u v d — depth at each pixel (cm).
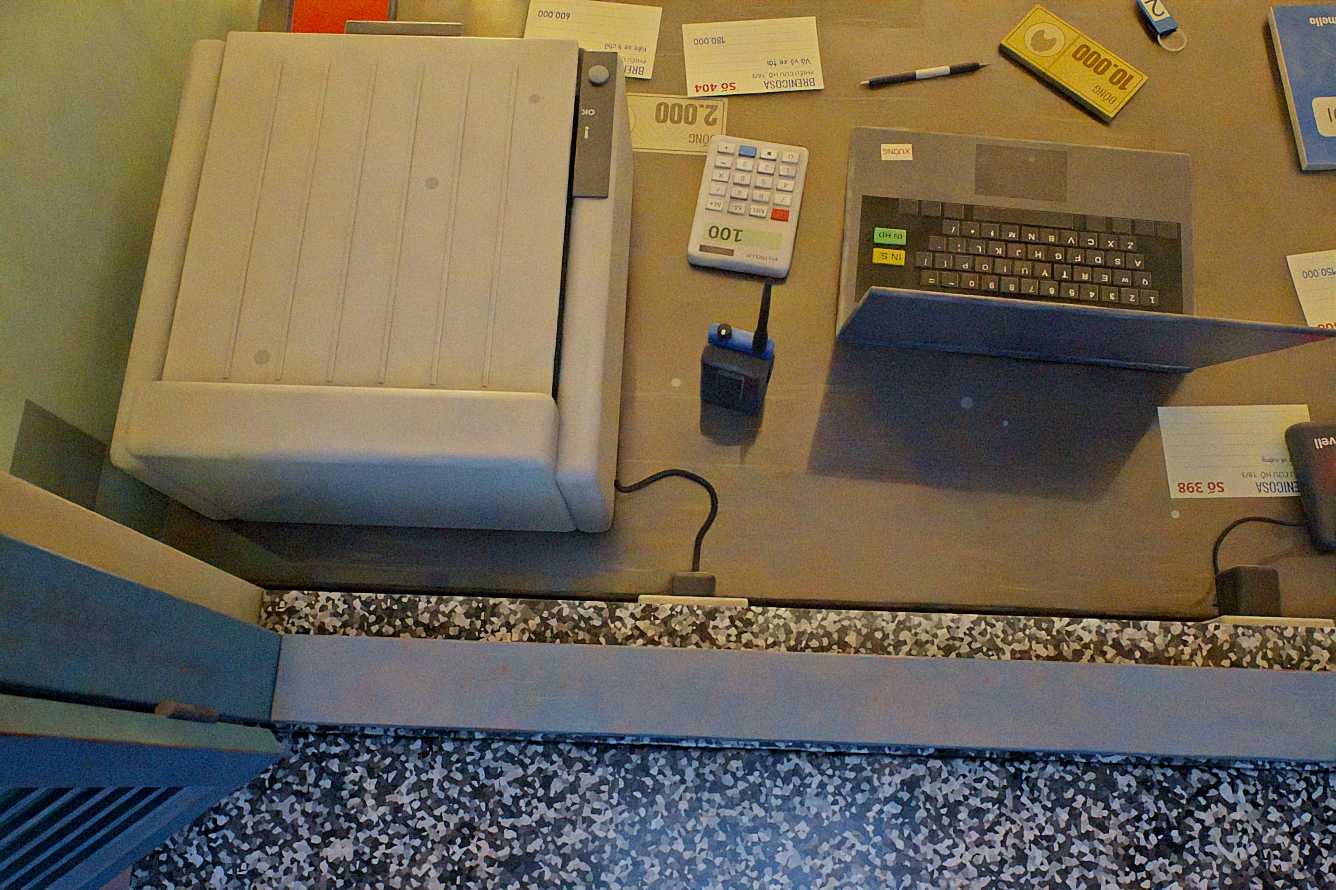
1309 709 72.4
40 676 47.6
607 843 73.2
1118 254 104.1
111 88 92.9
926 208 105.7
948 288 103.4
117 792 60.8
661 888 72.4
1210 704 72.6
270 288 84.6
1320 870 72.3
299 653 74.2
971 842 73.0
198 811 69.7
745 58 113.6
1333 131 108.9
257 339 83.4
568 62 90.4
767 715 72.7
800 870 72.6
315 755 75.1
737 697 73.1
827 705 72.8
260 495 88.6
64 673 49.4
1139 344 89.9
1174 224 104.9
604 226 87.0
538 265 85.0
